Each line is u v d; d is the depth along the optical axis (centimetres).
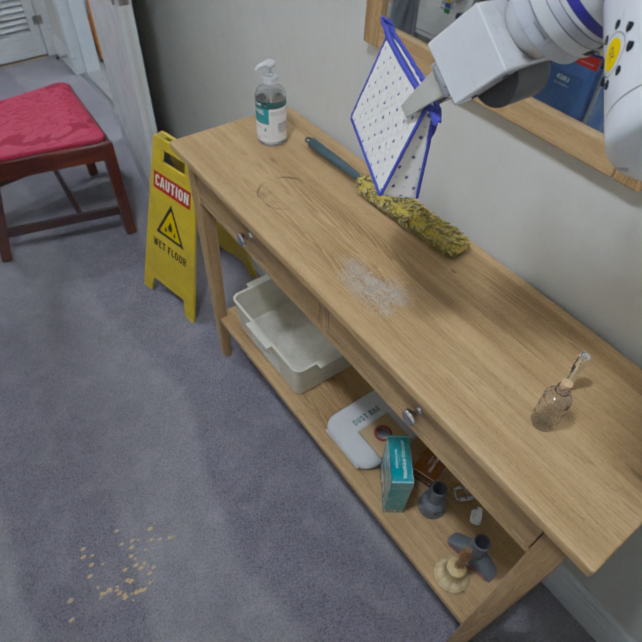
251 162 124.4
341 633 131.8
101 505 151.1
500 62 45.7
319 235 107.8
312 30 124.1
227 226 129.3
